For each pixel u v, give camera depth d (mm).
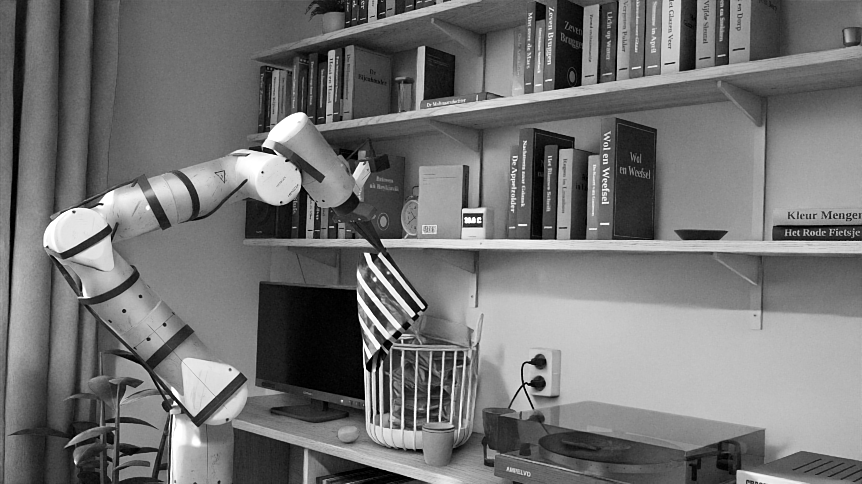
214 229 2865
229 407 1634
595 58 1847
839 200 1692
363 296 1897
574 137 2081
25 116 2251
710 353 1866
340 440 2092
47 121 2237
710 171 1885
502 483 1760
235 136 2923
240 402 1644
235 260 2925
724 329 1846
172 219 1690
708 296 1875
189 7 2792
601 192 1817
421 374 2053
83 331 2369
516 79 2011
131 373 2652
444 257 2254
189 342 1622
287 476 2848
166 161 2735
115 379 1992
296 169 1714
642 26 1770
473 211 2144
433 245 2139
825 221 1503
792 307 1747
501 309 2283
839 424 1673
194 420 1606
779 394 1757
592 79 1850
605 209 1806
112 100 2395
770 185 1790
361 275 1909
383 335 1855
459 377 2377
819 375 1703
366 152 2379
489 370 2303
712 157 1883
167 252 2739
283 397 2772
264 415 2438
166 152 2735
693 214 1909
